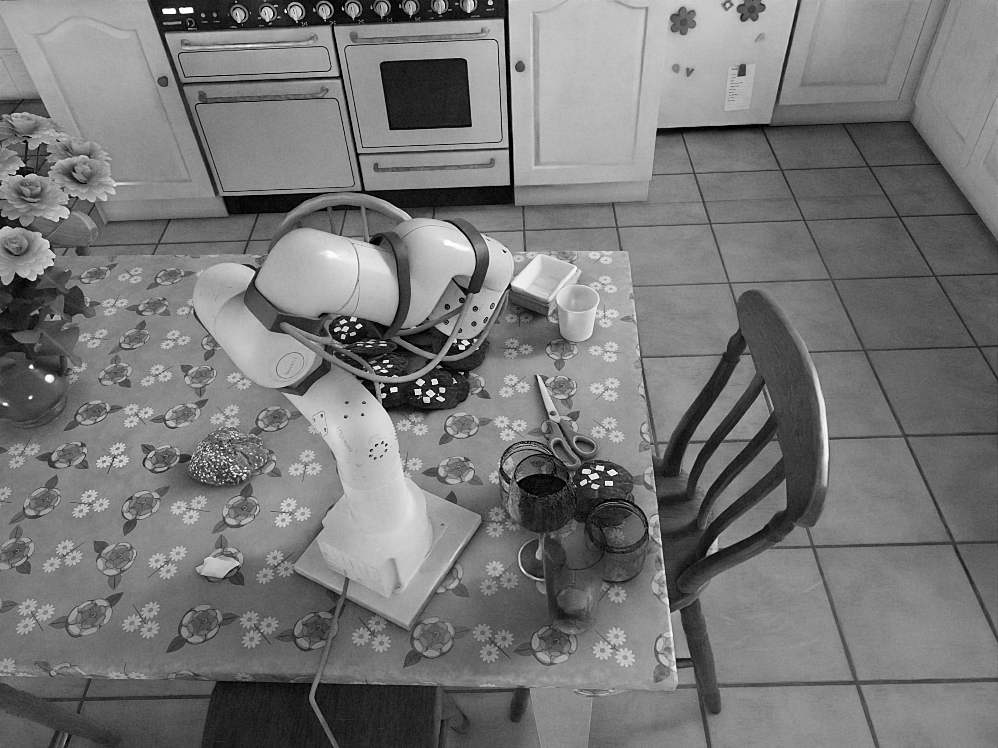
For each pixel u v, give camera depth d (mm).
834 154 3245
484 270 883
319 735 1285
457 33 2551
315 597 1105
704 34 3065
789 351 1268
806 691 1742
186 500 1230
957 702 1712
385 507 1026
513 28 2542
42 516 1220
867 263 2753
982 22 2769
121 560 1159
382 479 987
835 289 2668
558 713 1181
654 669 1015
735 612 1877
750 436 2243
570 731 1230
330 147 2838
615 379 1371
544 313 1483
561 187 3020
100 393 1399
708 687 1649
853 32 3081
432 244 830
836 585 1915
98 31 2543
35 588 1133
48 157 1170
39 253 1009
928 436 2220
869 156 3225
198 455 1248
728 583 1930
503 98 2709
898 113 3377
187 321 1523
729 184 3126
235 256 1661
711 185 3126
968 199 2978
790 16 3017
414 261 828
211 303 810
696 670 1624
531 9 2500
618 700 1745
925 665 1771
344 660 1040
